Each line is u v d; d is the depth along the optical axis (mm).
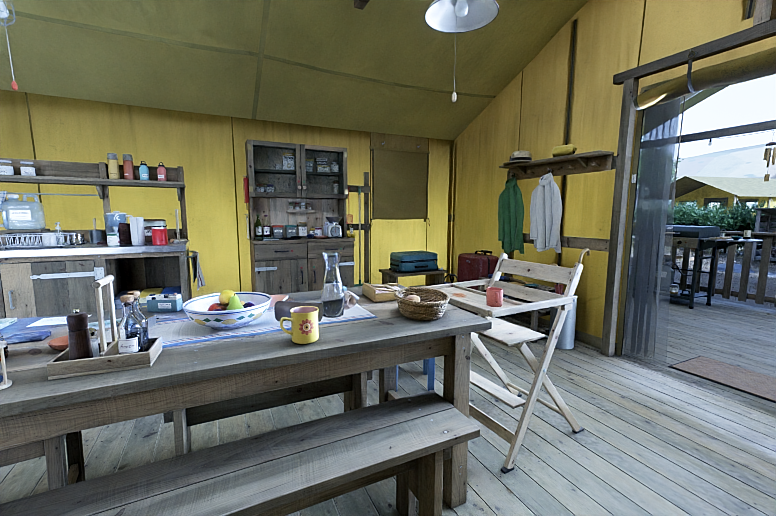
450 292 1901
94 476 1654
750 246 4503
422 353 1345
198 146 3605
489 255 4107
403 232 4688
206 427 2006
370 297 1702
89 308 2850
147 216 3485
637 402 2299
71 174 3147
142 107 3378
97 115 3250
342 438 1178
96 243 3146
